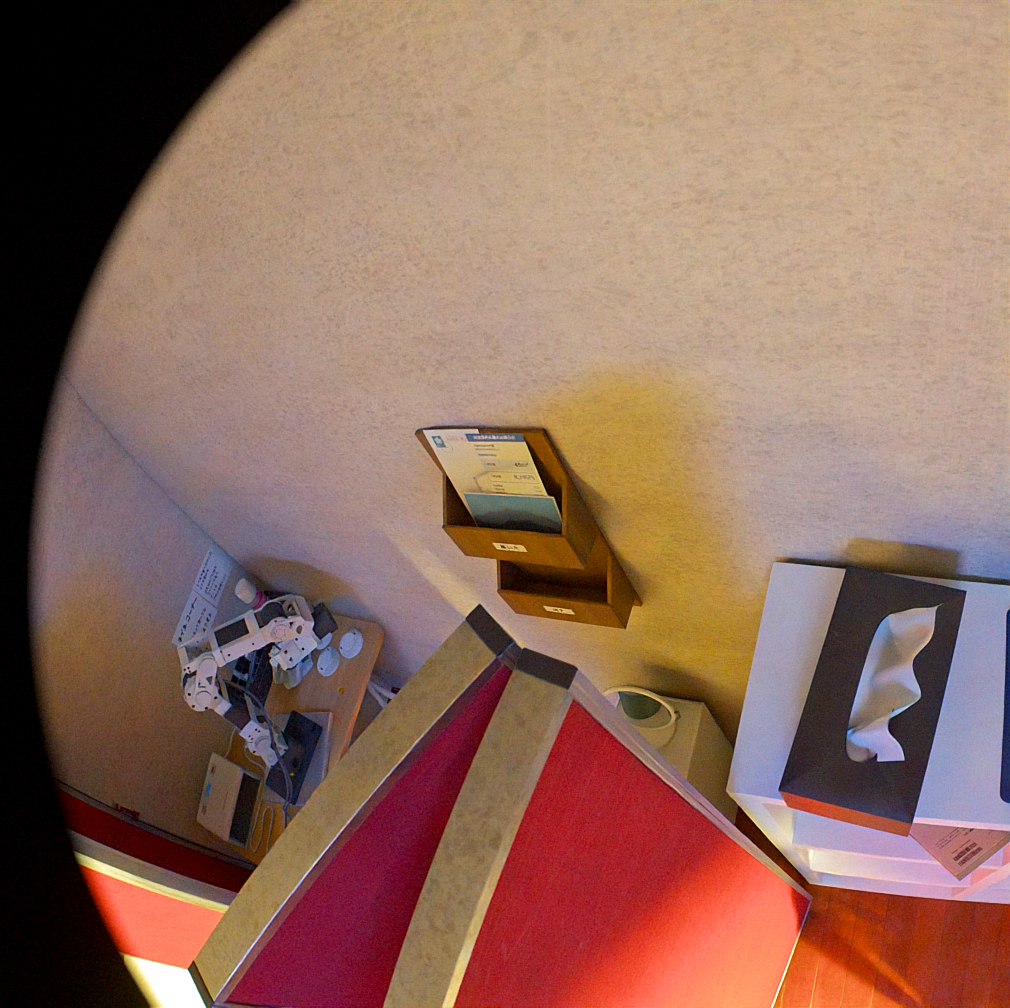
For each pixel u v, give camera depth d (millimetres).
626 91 387
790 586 890
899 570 905
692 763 1420
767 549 914
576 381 678
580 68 369
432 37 329
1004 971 1616
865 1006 1610
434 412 751
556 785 357
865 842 1088
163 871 723
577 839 393
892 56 345
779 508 827
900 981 1636
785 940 1469
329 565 1258
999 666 814
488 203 481
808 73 366
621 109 401
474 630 366
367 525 1054
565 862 382
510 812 315
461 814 315
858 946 1695
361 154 422
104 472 891
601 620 1042
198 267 520
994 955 1642
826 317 563
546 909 367
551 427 752
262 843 1216
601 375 666
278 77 326
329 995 363
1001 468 694
